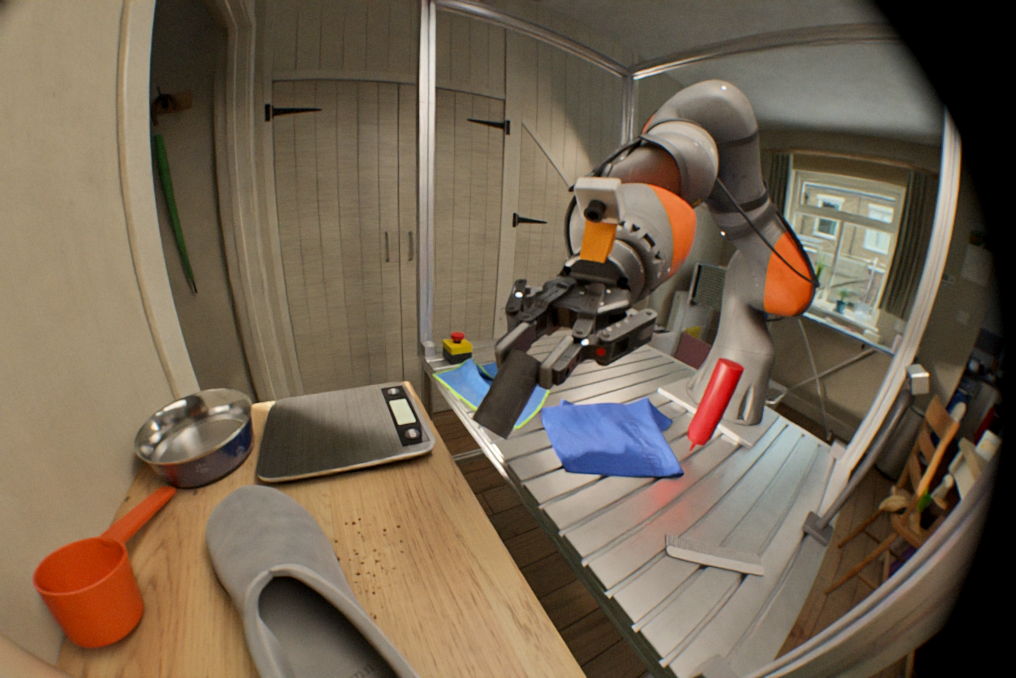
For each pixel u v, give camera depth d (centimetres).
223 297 121.2
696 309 232.8
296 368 147.8
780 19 43.7
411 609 19.7
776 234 39.1
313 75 93.0
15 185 10.8
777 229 38.8
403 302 152.9
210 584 19.2
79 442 20.0
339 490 30.6
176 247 104.2
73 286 20.5
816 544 26.2
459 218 143.1
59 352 18.6
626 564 33.1
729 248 221.3
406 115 113.5
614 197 19.5
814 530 27.6
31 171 12.2
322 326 144.1
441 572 22.7
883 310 92.5
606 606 31.9
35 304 15.4
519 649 16.6
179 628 15.1
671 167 31.5
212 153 93.8
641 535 36.9
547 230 161.3
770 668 11.6
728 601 24.6
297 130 102.5
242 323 121.3
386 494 30.4
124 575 13.8
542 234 161.4
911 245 63.1
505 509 124.5
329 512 27.9
